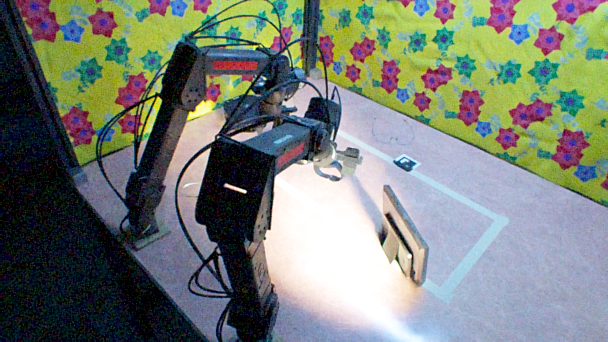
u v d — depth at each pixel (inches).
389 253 37.21
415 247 32.71
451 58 49.55
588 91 40.61
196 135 52.45
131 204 37.89
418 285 34.85
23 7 35.74
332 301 33.96
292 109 45.44
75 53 40.92
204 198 20.12
